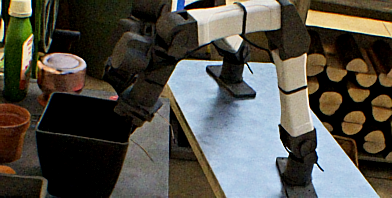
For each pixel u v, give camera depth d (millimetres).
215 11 1629
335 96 3676
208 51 3600
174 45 1585
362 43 3947
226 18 1627
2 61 2589
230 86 2353
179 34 1582
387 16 3883
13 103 2088
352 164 2096
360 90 3686
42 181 1647
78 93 2098
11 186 1648
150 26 1872
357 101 3714
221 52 2298
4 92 2089
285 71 1755
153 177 1893
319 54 3590
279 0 1661
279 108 2306
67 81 2050
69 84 2057
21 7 1980
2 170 1682
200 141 2062
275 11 1656
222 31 1639
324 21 3980
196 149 2073
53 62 2072
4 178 1639
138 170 1909
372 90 3800
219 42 2245
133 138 2035
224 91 2341
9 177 1640
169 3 1863
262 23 1666
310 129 1858
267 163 2024
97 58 3379
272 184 1941
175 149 3706
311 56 3594
